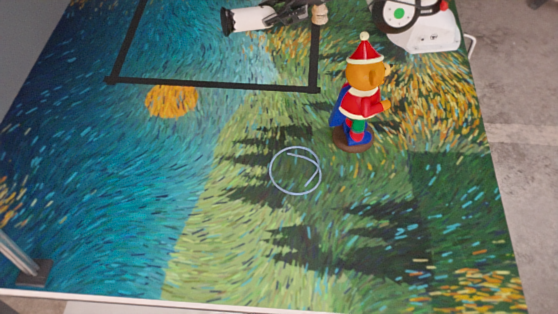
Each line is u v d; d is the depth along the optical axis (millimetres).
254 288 994
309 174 1165
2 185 1160
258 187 1145
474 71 2554
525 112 2372
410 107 1293
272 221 1088
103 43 1473
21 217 1105
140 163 1193
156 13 1560
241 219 1093
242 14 1054
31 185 1159
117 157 1206
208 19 1537
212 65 1406
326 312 961
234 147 1219
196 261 1032
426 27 1381
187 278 1009
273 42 1464
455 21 1512
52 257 1043
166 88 1351
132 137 1245
